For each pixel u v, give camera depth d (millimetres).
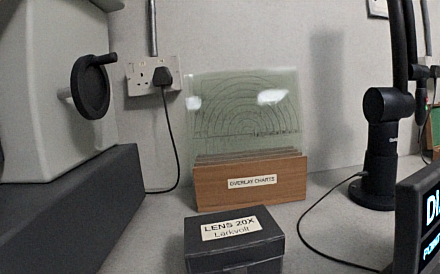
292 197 463
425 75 361
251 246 238
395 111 353
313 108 587
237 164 443
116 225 345
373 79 577
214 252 231
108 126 439
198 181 447
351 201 424
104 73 302
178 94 566
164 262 310
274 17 536
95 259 262
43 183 248
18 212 162
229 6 527
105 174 331
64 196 220
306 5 531
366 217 357
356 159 624
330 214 393
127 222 392
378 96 364
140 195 480
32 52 212
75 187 246
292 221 393
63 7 268
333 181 535
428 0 524
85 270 232
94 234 273
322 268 265
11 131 223
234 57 554
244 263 238
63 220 210
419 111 386
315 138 604
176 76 515
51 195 208
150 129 580
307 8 533
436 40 555
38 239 163
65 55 287
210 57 551
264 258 246
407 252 143
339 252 288
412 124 612
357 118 599
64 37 280
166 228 406
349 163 625
